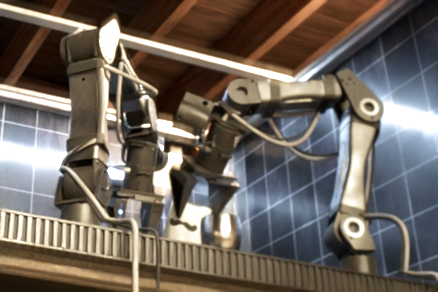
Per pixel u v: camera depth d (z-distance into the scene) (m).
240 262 1.096
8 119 2.378
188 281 1.111
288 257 2.138
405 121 1.798
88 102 1.308
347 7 2.916
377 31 1.941
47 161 2.357
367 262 1.324
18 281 1.230
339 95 1.492
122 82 1.438
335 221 1.368
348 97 1.478
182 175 1.477
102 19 3.102
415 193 1.718
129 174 1.528
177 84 3.483
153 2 2.913
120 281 1.066
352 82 1.492
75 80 1.332
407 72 1.824
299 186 2.159
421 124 1.744
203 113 1.469
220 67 2.214
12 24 3.171
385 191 1.816
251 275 1.096
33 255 1.051
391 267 1.743
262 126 2.414
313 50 3.190
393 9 1.860
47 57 3.378
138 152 1.524
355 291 1.142
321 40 3.121
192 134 1.485
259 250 2.286
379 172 1.850
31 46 2.976
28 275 1.060
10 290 1.281
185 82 3.410
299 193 2.152
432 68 1.744
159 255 1.061
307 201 2.108
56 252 1.023
